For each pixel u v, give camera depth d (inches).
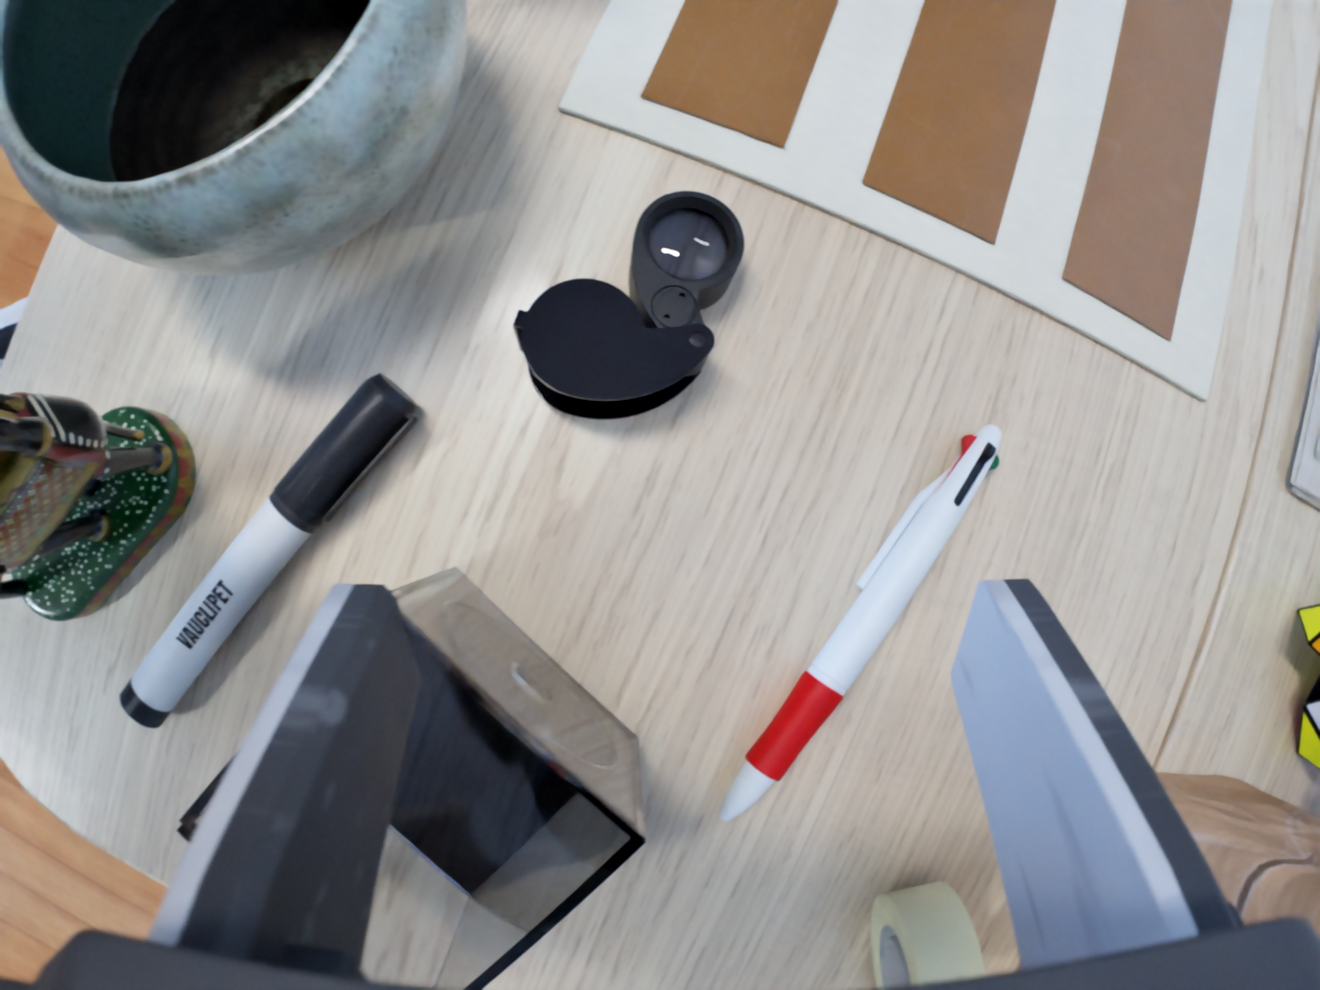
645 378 8.29
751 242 9.44
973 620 4.19
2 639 9.02
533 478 9.31
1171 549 9.54
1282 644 9.60
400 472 9.26
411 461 9.27
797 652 9.36
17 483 6.23
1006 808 3.59
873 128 9.41
